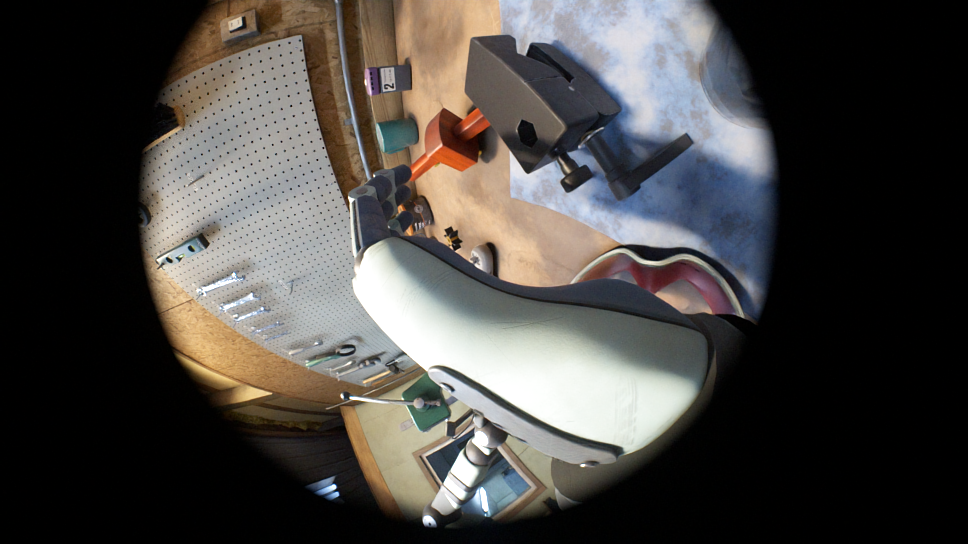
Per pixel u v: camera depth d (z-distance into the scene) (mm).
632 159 101
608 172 97
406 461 829
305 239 449
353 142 457
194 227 209
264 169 313
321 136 376
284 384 598
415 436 1083
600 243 145
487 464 158
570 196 160
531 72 82
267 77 235
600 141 96
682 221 76
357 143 465
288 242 417
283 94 276
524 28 126
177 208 164
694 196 67
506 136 118
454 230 451
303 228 434
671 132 70
